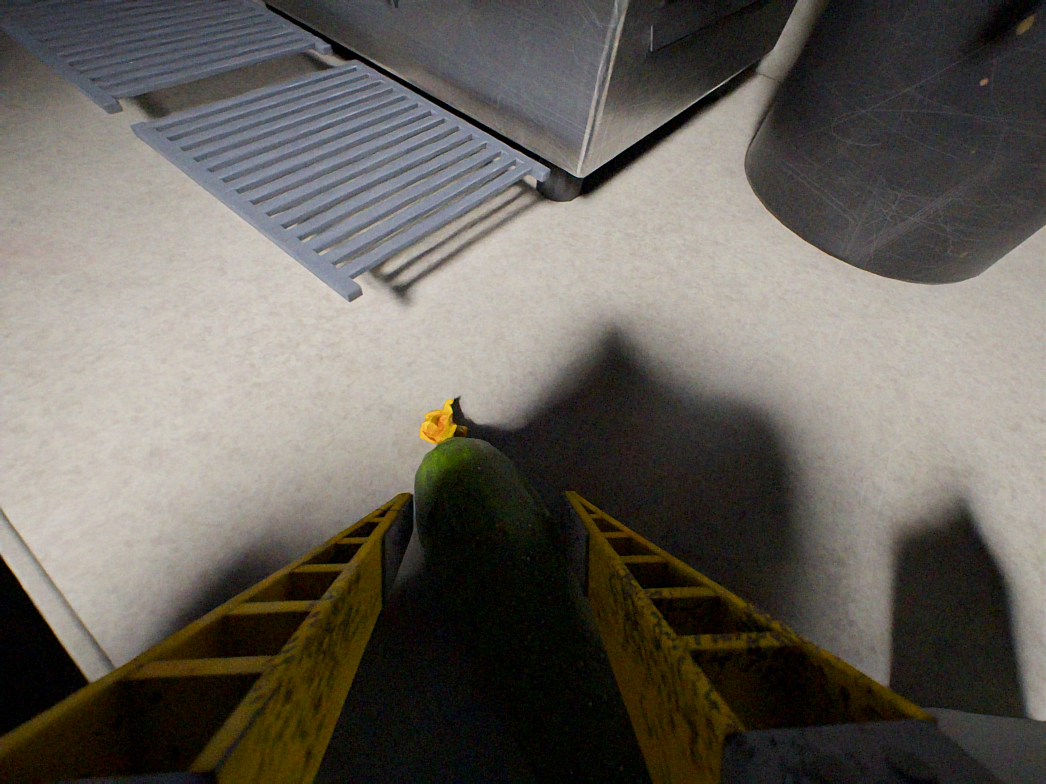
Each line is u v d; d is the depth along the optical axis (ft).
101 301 0.738
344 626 0.283
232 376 0.693
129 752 0.199
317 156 0.767
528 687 0.405
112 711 0.192
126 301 0.744
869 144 0.914
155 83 0.824
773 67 1.655
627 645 0.286
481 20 0.800
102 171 0.913
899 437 0.801
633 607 0.276
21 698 2.597
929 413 0.843
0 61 1.081
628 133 0.924
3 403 0.623
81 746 0.181
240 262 0.825
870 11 0.851
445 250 0.917
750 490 0.702
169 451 0.616
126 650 0.490
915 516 0.715
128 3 0.982
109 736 0.191
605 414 0.745
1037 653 0.620
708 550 0.639
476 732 0.491
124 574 0.529
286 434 0.652
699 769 0.188
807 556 0.654
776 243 1.088
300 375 0.710
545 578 0.448
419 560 0.581
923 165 0.875
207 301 0.766
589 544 0.397
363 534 0.406
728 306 0.937
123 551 0.542
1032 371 0.950
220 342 0.724
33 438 0.602
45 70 1.085
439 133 0.857
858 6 0.876
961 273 1.045
